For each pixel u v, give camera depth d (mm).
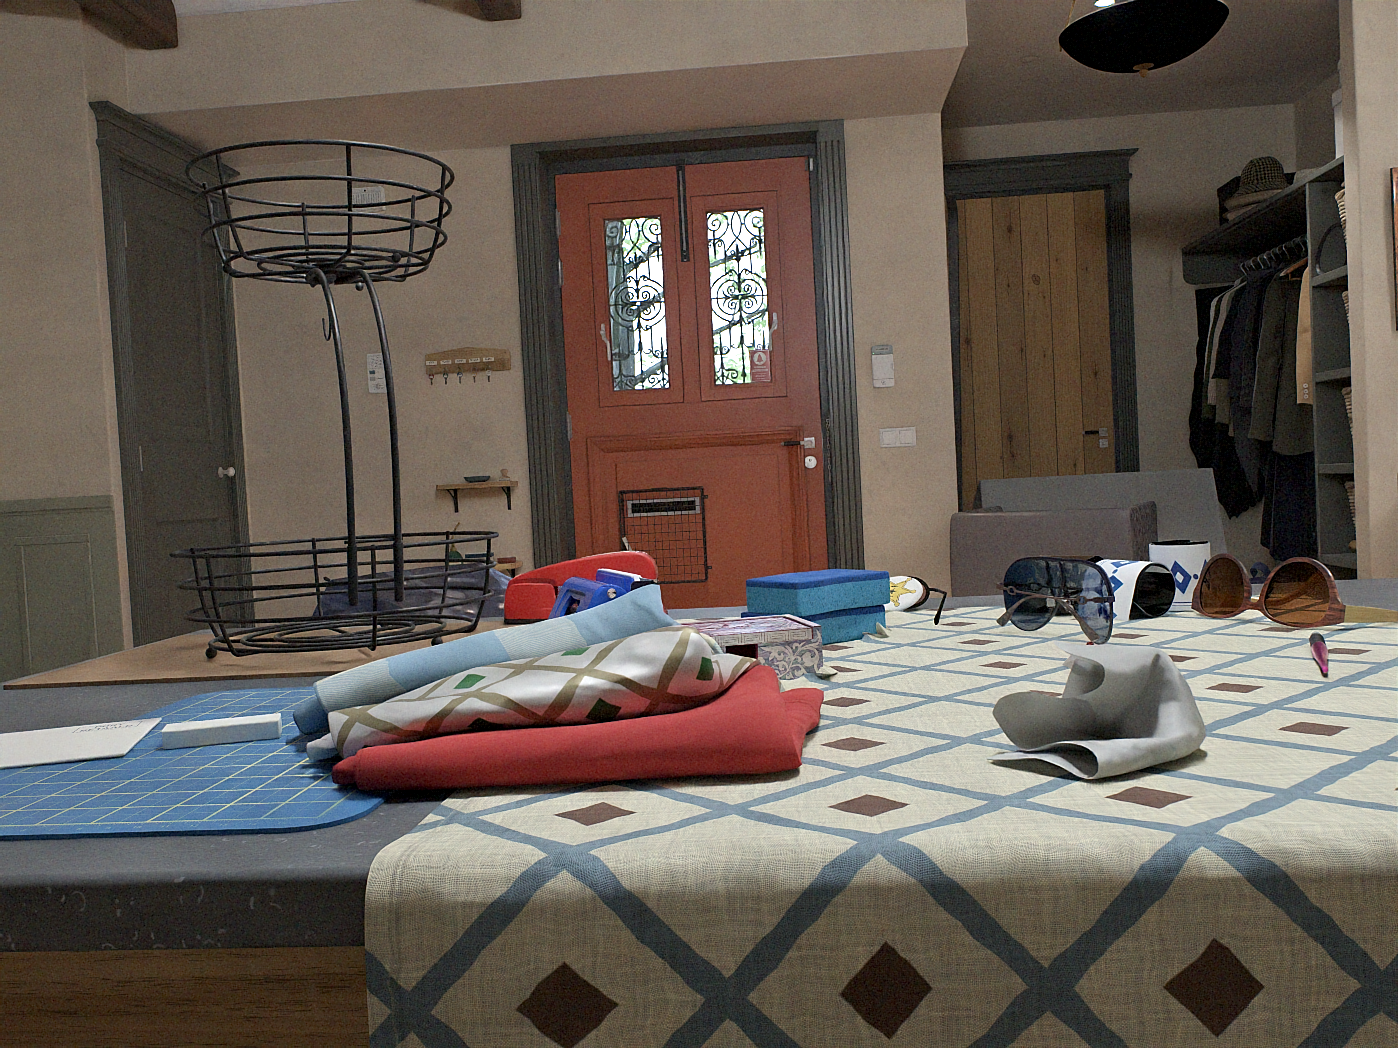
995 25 4917
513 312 5222
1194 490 5983
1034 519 4679
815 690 672
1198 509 5946
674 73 4378
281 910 446
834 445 5112
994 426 6438
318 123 4739
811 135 5135
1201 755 542
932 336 5080
